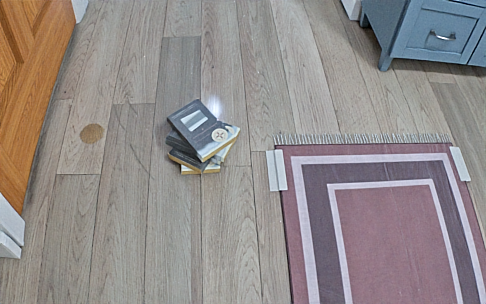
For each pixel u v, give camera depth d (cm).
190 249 105.1
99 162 119.6
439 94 141.9
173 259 103.3
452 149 126.0
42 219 107.6
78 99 133.9
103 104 132.7
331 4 171.0
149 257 103.3
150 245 105.2
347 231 108.5
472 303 94.5
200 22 158.9
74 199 111.9
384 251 104.9
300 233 108.0
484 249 104.3
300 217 110.7
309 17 163.9
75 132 125.7
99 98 134.2
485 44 128.4
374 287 98.9
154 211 111.1
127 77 140.2
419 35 127.8
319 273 101.4
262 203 113.6
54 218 108.1
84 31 155.5
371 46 155.2
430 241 106.5
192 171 117.2
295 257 104.0
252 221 110.4
